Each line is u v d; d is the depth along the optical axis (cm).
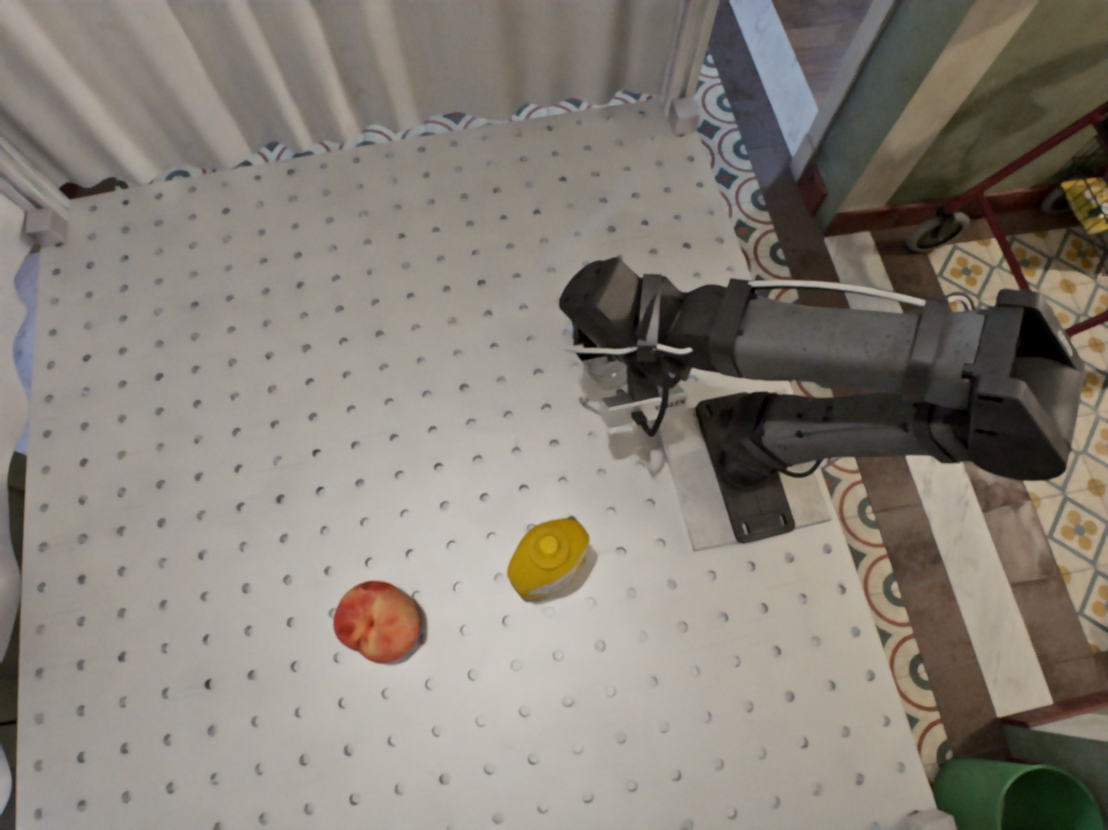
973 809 125.7
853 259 187.5
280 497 80.1
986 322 42.2
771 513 76.8
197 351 85.5
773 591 76.0
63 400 83.1
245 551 77.0
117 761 69.3
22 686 71.6
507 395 83.9
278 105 87.9
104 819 67.4
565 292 59.9
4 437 79.0
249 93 88.0
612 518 78.7
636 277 57.5
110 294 88.3
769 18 219.3
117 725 70.5
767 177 196.8
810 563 77.2
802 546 77.8
